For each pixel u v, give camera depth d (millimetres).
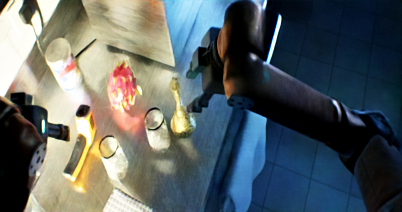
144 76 1162
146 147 1051
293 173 1886
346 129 692
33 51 1168
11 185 541
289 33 2276
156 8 987
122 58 1210
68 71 1133
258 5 624
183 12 1098
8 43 1074
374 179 572
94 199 1008
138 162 1034
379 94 1990
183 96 1104
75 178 1046
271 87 619
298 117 653
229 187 1016
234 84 603
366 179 599
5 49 1068
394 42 2117
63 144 1104
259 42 610
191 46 1182
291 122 650
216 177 1701
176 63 1132
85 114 1030
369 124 710
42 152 564
